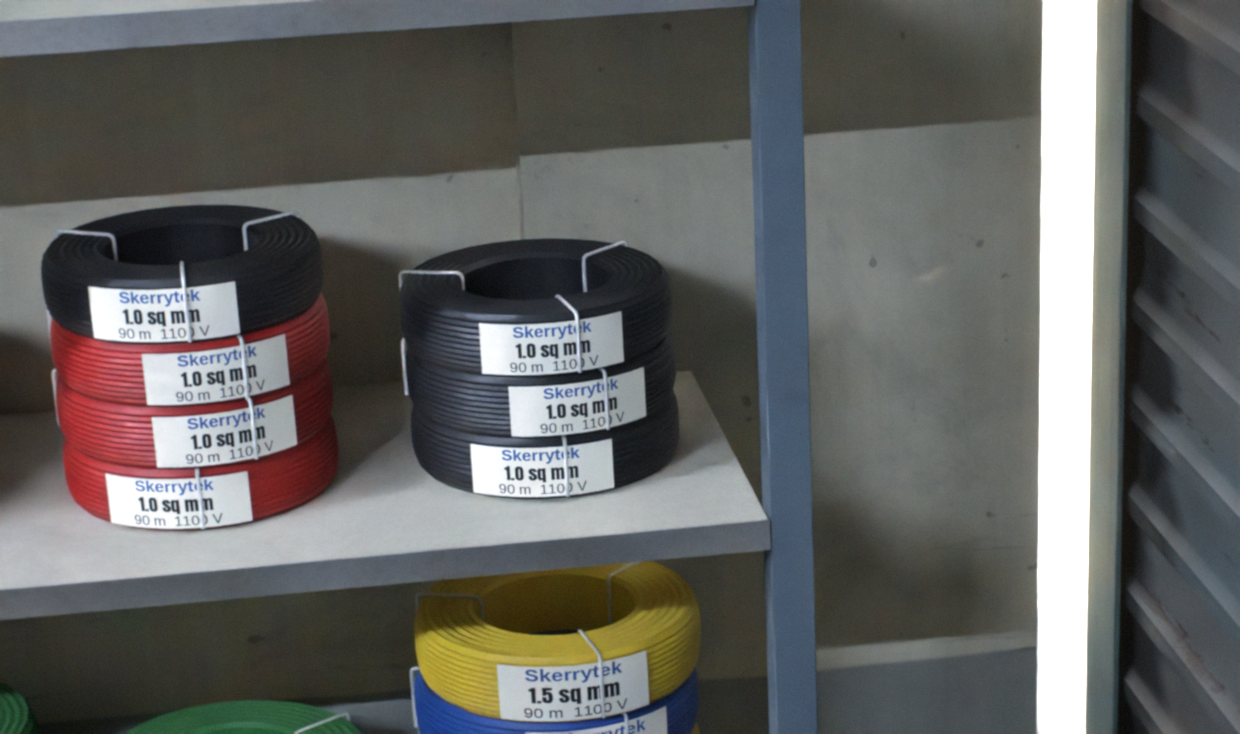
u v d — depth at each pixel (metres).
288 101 1.908
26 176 1.901
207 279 1.699
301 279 1.741
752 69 1.646
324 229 1.944
